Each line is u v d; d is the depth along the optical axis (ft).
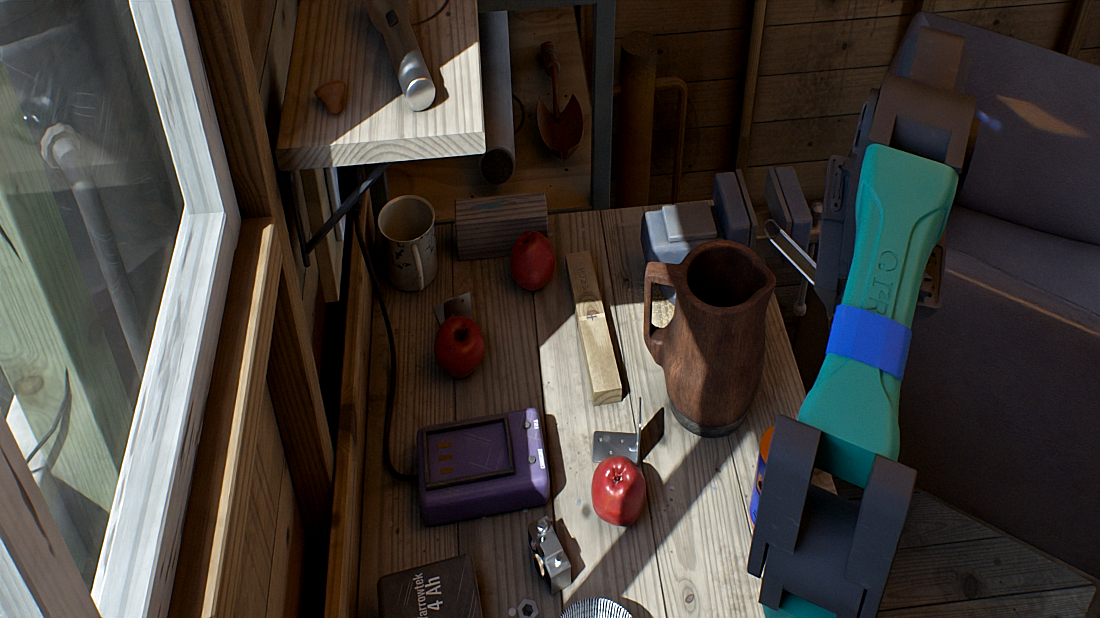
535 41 6.199
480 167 5.084
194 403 2.293
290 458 3.423
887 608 6.753
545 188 5.289
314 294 4.143
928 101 2.210
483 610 3.501
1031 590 6.823
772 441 1.973
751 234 4.217
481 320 4.397
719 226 4.352
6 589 1.457
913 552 7.024
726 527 3.704
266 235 2.779
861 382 1.995
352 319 4.033
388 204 4.491
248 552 2.856
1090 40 8.558
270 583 3.096
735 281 3.885
